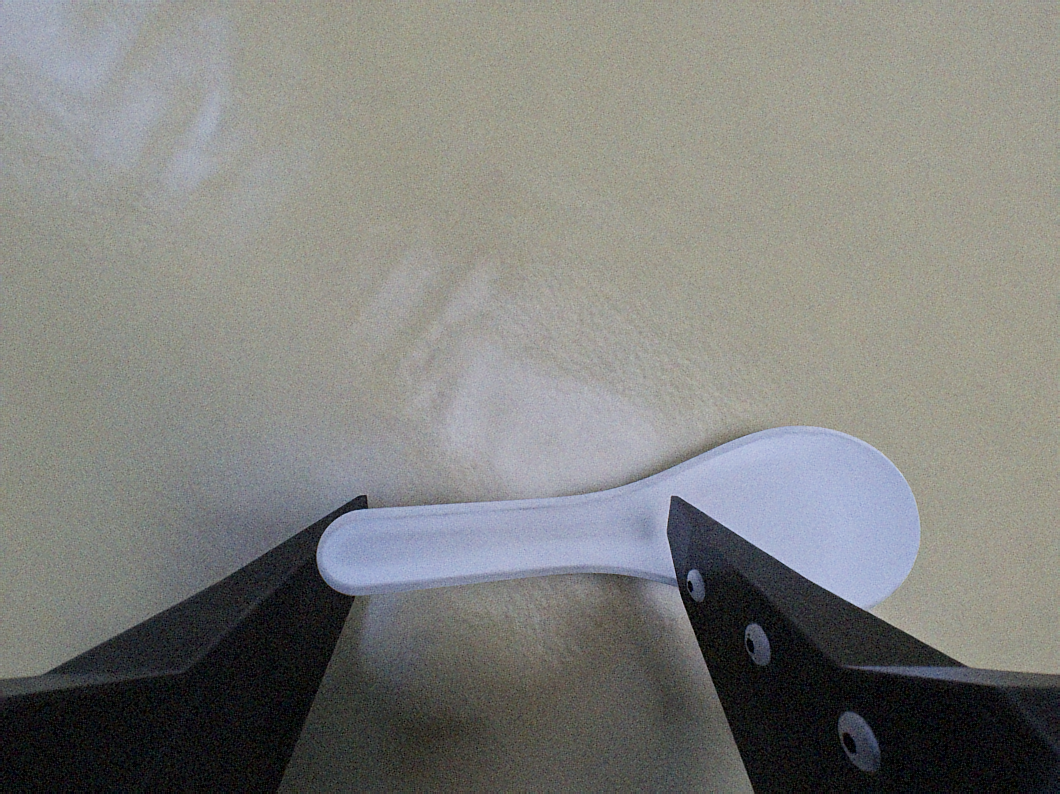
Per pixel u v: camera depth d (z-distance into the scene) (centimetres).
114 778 5.8
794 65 17.2
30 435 12.4
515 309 14.5
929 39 18.1
